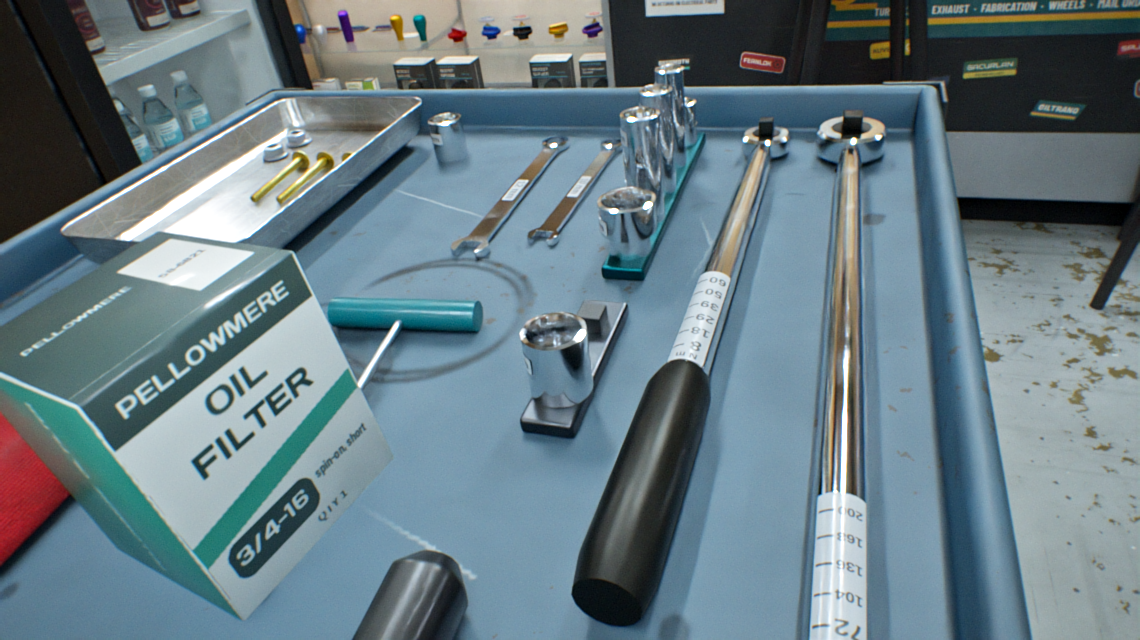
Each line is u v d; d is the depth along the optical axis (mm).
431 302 383
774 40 1909
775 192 473
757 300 380
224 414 233
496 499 291
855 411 280
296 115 645
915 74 1544
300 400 257
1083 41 1704
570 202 485
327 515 276
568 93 589
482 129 626
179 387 220
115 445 207
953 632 226
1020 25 1724
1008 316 1707
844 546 230
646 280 407
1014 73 1783
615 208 418
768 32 1903
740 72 1981
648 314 381
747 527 267
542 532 276
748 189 440
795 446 296
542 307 397
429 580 233
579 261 432
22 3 1243
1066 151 1844
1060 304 1721
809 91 531
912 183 462
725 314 351
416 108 586
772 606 241
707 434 307
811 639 210
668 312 380
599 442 310
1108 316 1667
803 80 1585
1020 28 1728
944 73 1830
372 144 536
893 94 513
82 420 201
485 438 320
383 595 230
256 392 242
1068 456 1362
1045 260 1869
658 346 358
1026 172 1900
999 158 1901
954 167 1948
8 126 1424
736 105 551
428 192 535
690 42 1977
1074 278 1795
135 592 275
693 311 342
